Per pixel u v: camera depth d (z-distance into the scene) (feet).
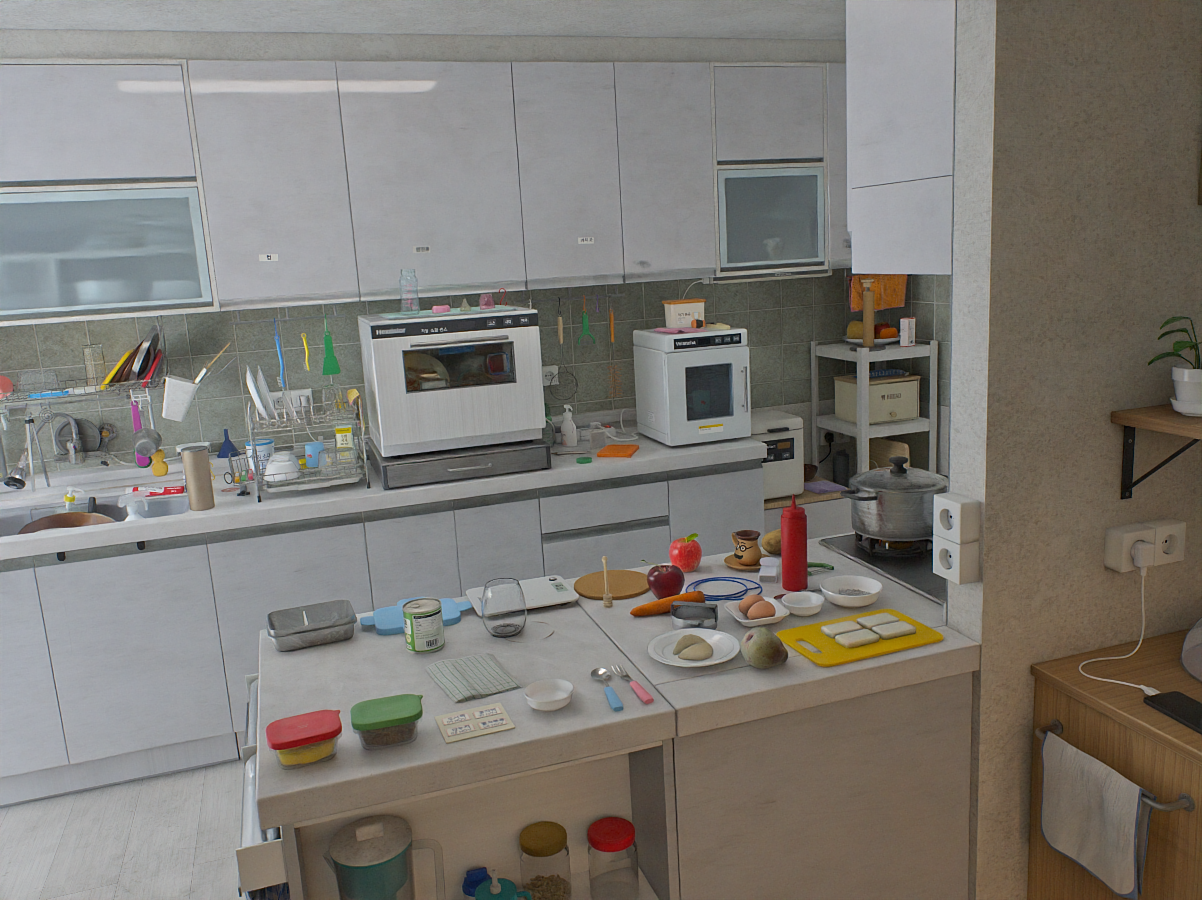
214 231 10.536
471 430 10.681
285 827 4.689
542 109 11.443
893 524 7.223
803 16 11.144
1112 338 5.729
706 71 12.008
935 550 5.901
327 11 9.725
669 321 12.361
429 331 10.350
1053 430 5.705
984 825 6.064
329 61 10.615
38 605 9.540
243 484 10.371
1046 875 6.084
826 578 7.056
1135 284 5.715
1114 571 6.051
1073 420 5.740
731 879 5.592
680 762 5.346
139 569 9.783
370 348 10.445
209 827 9.389
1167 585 6.219
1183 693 5.474
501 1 9.720
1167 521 6.029
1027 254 5.431
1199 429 5.254
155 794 10.038
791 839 5.681
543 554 11.165
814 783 5.665
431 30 10.794
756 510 11.961
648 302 13.466
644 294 13.429
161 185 10.296
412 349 10.324
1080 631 6.045
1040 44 5.225
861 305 13.461
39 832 9.468
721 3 10.314
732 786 5.484
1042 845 6.086
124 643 9.858
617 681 5.578
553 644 6.152
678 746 5.324
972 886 6.167
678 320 12.280
